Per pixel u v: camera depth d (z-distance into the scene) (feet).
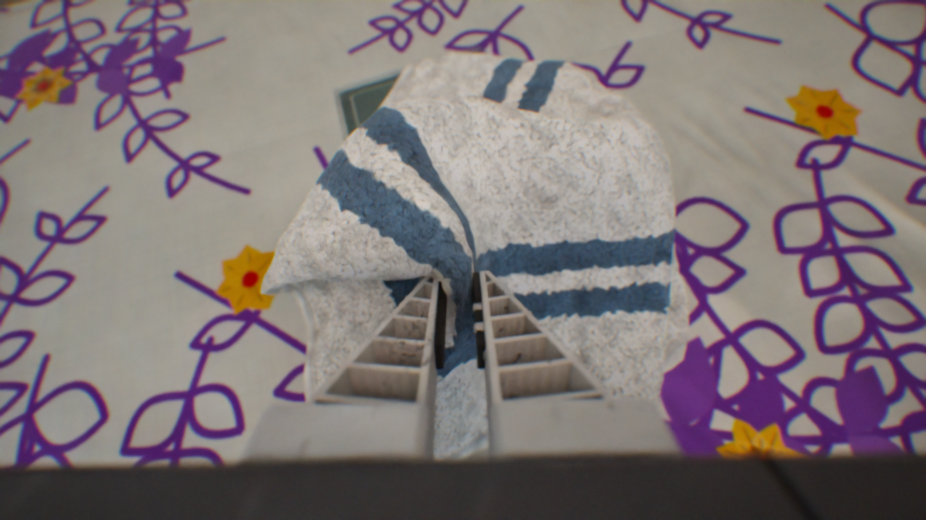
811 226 0.671
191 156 0.804
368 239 0.384
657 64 0.809
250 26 0.922
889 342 0.601
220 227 0.743
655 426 0.192
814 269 0.646
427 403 0.236
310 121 0.815
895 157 0.704
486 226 0.498
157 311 0.693
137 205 0.772
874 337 0.604
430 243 0.350
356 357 0.262
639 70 0.806
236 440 0.612
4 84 0.908
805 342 0.608
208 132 0.822
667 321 0.565
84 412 0.641
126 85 0.883
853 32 0.805
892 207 0.673
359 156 0.394
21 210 0.785
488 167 0.479
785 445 0.563
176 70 0.889
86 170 0.809
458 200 0.440
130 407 0.639
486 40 0.861
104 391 0.651
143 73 0.892
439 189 0.396
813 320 0.618
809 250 0.657
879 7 0.823
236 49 0.899
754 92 0.770
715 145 0.736
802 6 0.837
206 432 0.619
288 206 0.749
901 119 0.730
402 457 0.183
